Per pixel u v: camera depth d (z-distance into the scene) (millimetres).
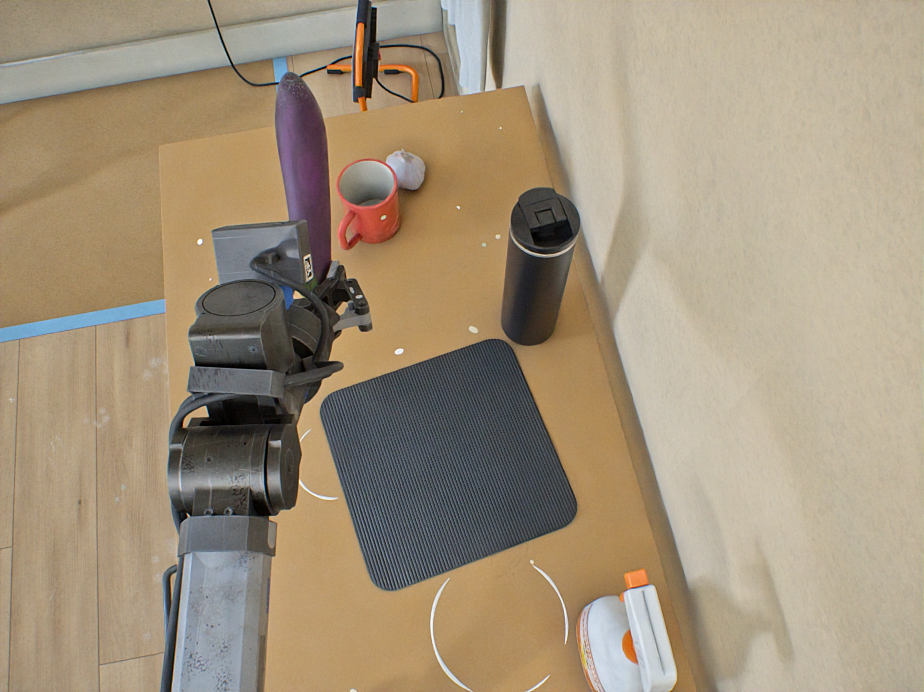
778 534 617
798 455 559
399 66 2145
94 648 1581
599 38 844
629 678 706
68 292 1909
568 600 881
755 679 727
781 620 642
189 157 1133
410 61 2186
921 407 407
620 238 907
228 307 506
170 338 1018
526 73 1266
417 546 904
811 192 477
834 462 509
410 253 1063
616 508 921
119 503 1700
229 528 453
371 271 1053
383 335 1015
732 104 560
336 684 849
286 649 864
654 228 781
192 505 471
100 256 1949
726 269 625
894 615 469
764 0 488
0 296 1908
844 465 497
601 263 1015
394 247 1067
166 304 1038
